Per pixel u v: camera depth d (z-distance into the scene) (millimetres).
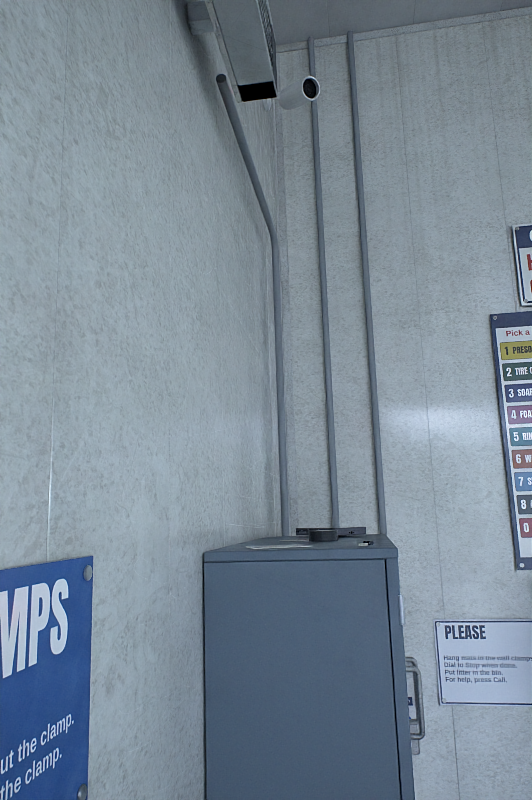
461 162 2090
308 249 2123
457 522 1872
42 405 485
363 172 2143
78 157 579
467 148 2096
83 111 596
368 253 2084
